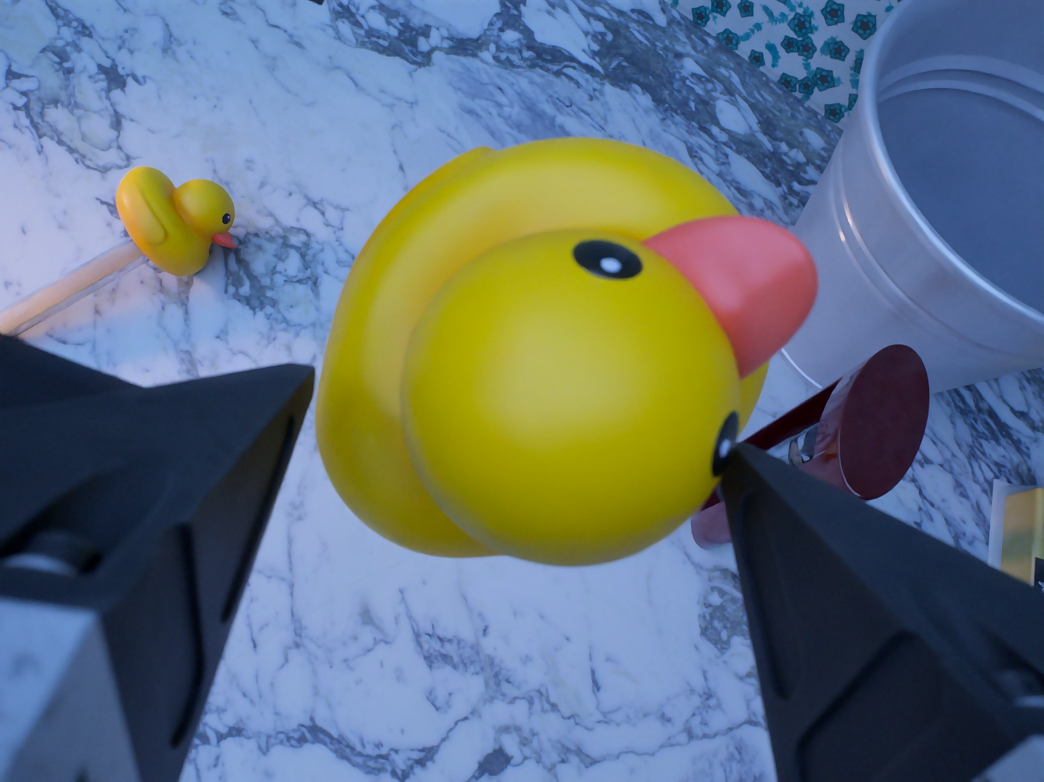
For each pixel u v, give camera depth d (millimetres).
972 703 58
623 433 78
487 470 81
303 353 562
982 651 69
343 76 652
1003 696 60
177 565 61
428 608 509
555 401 77
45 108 610
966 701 58
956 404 607
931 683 63
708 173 659
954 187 577
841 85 659
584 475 79
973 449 595
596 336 78
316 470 533
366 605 506
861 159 416
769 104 693
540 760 485
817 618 81
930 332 433
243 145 618
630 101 677
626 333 79
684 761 494
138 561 52
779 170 668
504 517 84
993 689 59
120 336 551
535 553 88
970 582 80
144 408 79
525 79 672
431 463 87
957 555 87
